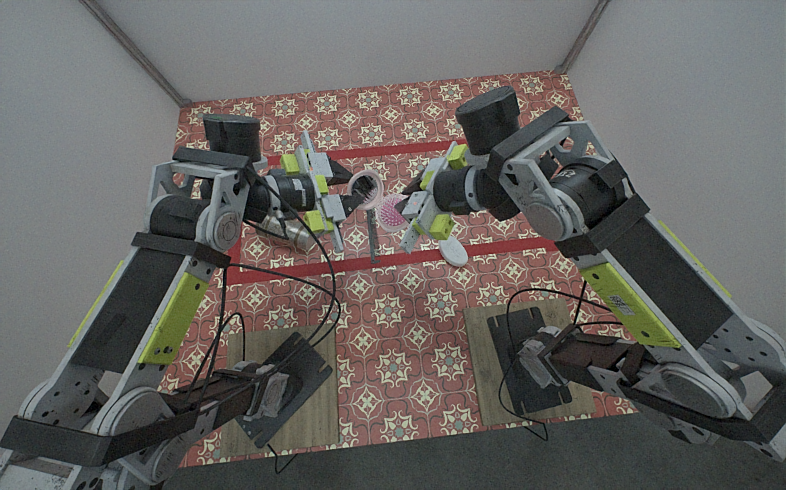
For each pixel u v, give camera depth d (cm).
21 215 49.9
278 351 67.5
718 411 23.1
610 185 24.8
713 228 57.2
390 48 83.5
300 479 124.7
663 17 62.6
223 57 80.8
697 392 23.8
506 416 63.8
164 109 85.9
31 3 54.7
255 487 124.0
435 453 127.2
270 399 51.8
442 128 89.6
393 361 68.9
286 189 41.3
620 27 73.6
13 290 47.8
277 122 90.8
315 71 87.8
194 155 33.2
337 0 70.6
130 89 74.8
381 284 74.7
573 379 43.7
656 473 124.3
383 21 76.3
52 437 22.6
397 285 74.6
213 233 30.7
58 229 55.2
